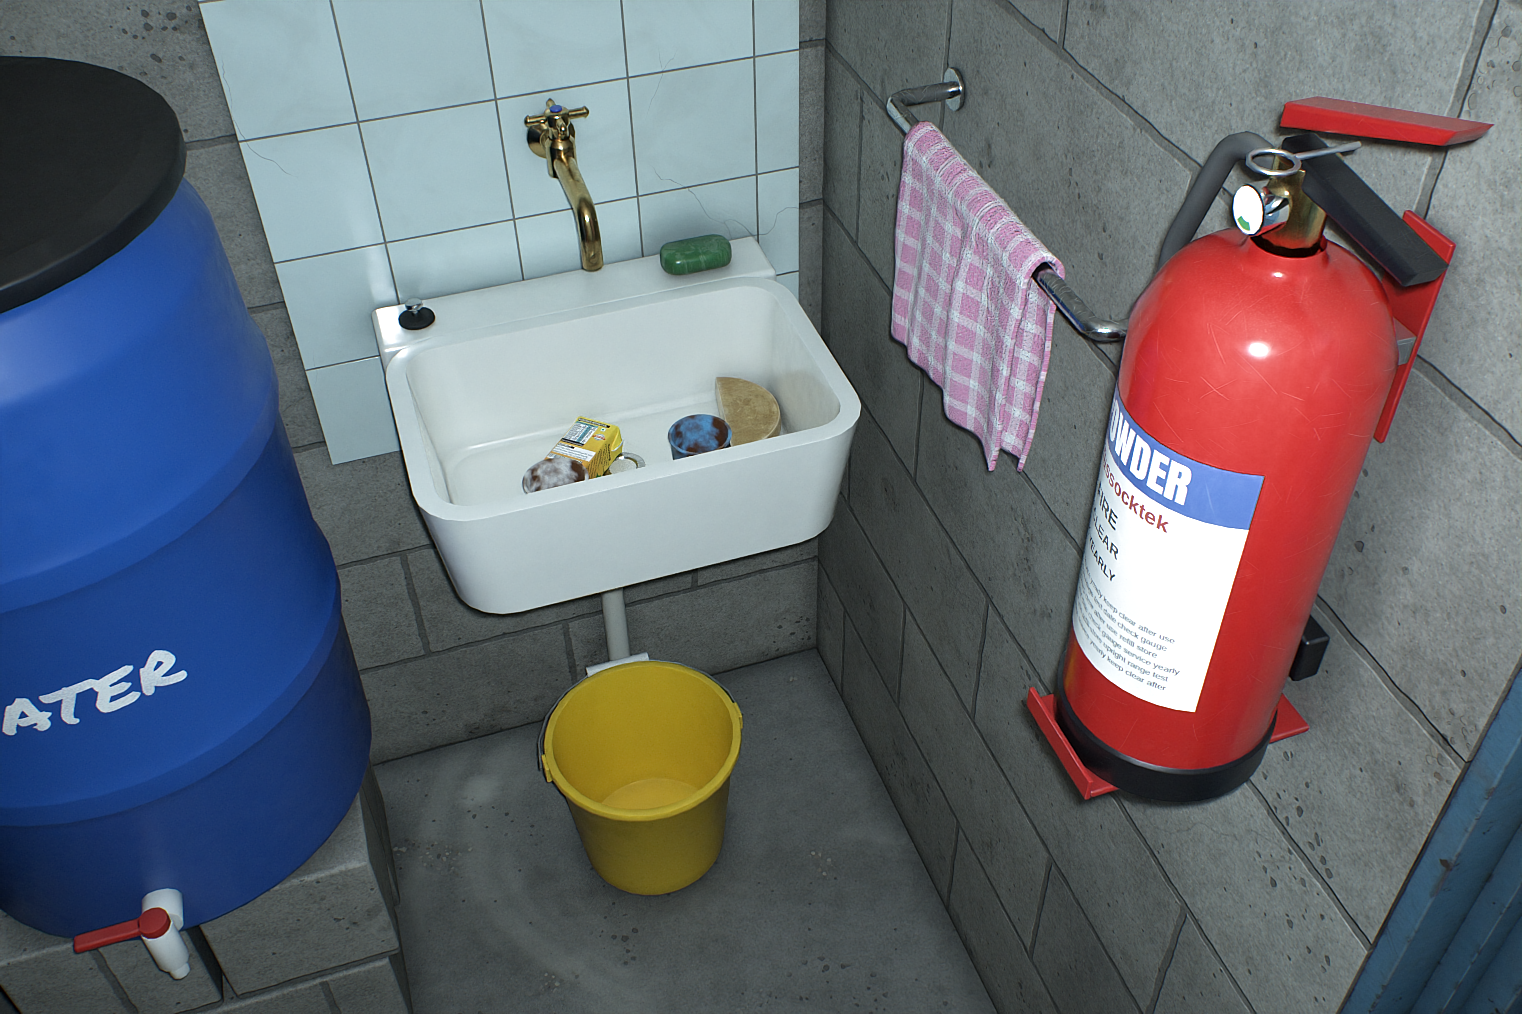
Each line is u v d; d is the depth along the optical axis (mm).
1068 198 1178
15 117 1230
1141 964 1394
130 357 1140
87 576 1186
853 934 1964
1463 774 875
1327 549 838
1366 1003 1033
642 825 1863
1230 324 742
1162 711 914
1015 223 1127
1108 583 888
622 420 1727
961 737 1755
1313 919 1072
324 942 1668
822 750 2201
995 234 1134
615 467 1663
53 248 1066
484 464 1671
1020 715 1549
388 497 1870
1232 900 1187
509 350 1639
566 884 2032
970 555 1583
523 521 1417
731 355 1738
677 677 2020
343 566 1920
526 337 1637
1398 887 960
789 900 2006
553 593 1516
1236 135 769
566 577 1503
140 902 1470
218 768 1397
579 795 1854
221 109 1475
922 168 1242
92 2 1370
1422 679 886
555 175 1560
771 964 1933
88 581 1190
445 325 1640
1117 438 835
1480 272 762
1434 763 893
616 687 2029
